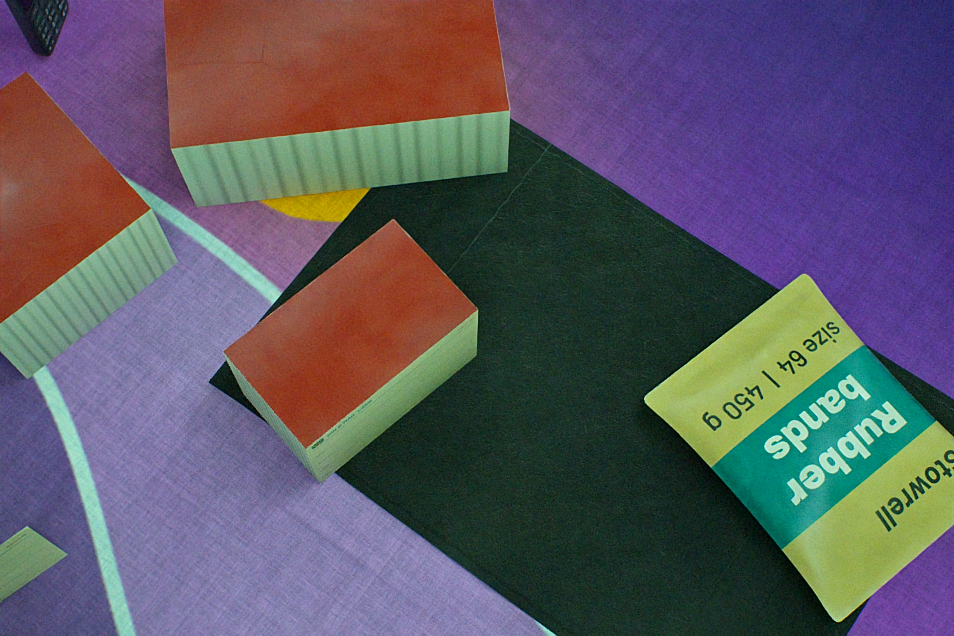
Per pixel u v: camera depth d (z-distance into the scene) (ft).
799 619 2.899
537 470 3.012
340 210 3.245
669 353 3.112
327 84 3.022
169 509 2.985
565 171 3.276
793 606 2.908
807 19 3.442
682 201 3.258
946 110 3.350
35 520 2.974
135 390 3.082
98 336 3.128
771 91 3.367
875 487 2.872
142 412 3.063
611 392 3.078
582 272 3.182
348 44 3.060
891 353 3.123
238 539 2.962
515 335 3.126
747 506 2.908
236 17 3.088
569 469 3.013
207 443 3.038
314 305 2.832
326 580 2.931
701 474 3.011
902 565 2.867
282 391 2.764
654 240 3.213
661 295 3.163
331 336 2.807
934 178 3.284
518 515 2.976
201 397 3.077
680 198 3.261
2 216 2.910
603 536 2.960
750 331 3.048
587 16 3.442
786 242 3.221
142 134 3.315
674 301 3.158
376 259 2.870
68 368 3.100
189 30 3.076
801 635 2.887
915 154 3.307
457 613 2.907
